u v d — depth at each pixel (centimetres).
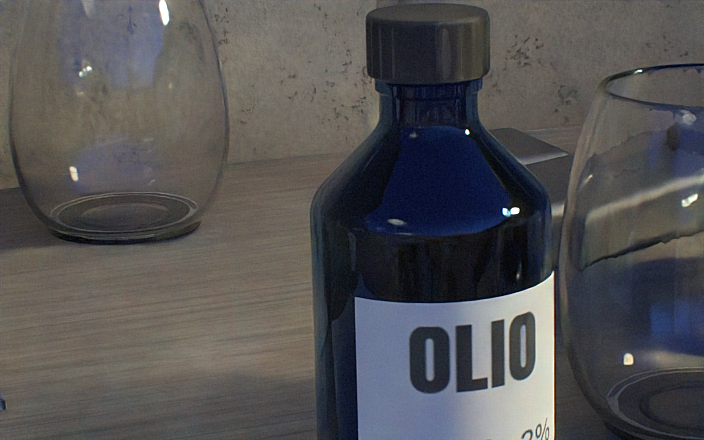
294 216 85.7
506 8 100.2
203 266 78.7
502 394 49.2
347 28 97.3
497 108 101.3
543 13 101.0
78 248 81.7
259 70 96.2
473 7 50.0
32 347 69.6
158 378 66.2
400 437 49.1
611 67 103.0
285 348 68.8
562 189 78.3
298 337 69.9
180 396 64.4
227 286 76.0
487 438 49.3
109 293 75.5
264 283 76.3
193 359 67.9
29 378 66.5
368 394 49.2
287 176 92.6
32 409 63.6
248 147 96.8
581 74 102.5
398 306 48.3
